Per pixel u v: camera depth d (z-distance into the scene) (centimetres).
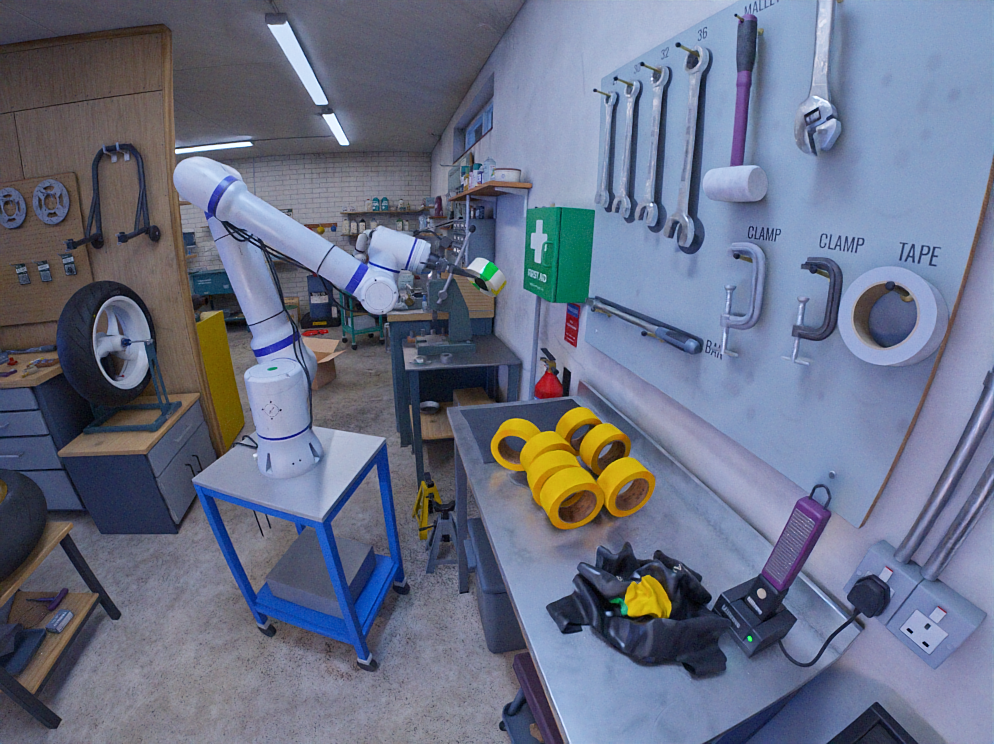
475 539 119.3
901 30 27.5
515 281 195.1
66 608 92.0
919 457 34.7
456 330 199.8
